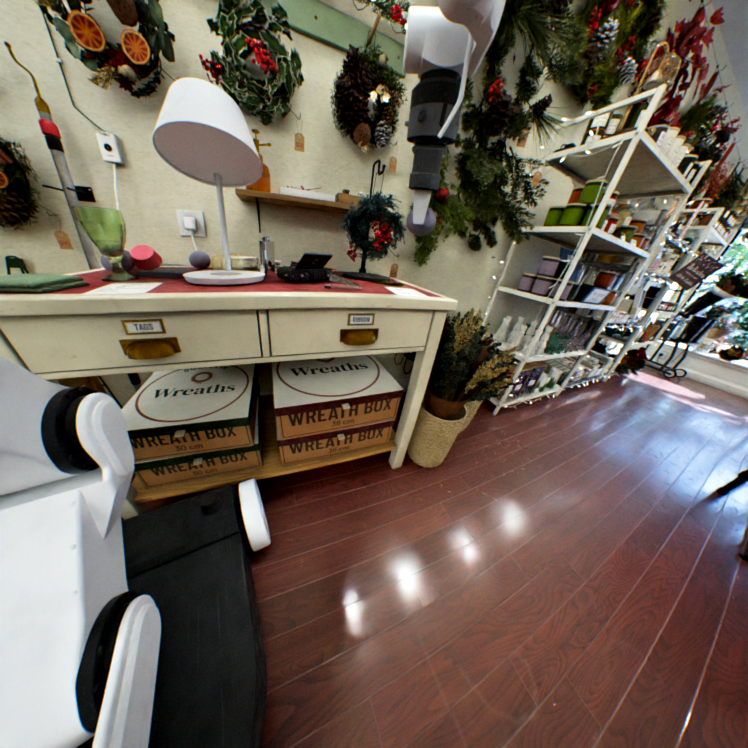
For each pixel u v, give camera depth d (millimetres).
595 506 821
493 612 527
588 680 424
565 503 829
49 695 197
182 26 478
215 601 393
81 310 315
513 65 777
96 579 270
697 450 1180
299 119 634
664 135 700
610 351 2652
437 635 483
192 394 640
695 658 455
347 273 773
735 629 502
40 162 499
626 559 651
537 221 1212
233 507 527
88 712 204
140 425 508
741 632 497
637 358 1983
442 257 1110
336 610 510
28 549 239
